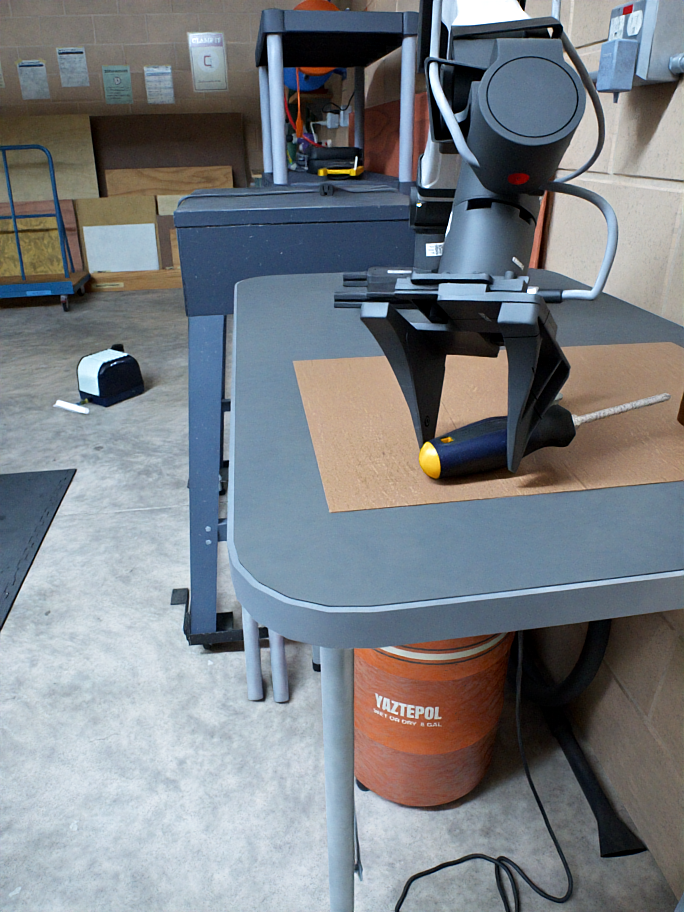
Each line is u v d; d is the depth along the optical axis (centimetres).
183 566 176.6
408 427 51.6
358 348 71.4
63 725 127.6
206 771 118.3
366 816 110.0
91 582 170.1
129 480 221.5
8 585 167.3
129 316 430.5
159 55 482.3
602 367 64.9
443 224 90.3
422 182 80.3
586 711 122.7
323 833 107.2
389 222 121.5
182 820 109.3
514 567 34.9
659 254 90.3
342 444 48.9
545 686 131.4
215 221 116.5
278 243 120.2
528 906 95.6
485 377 62.3
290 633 33.4
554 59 32.3
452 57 40.9
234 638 141.9
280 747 123.2
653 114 88.3
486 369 64.4
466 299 35.2
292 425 52.4
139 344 370.2
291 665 142.9
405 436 50.1
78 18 462.4
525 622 33.8
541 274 110.2
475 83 37.0
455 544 36.9
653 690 99.9
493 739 110.6
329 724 47.5
